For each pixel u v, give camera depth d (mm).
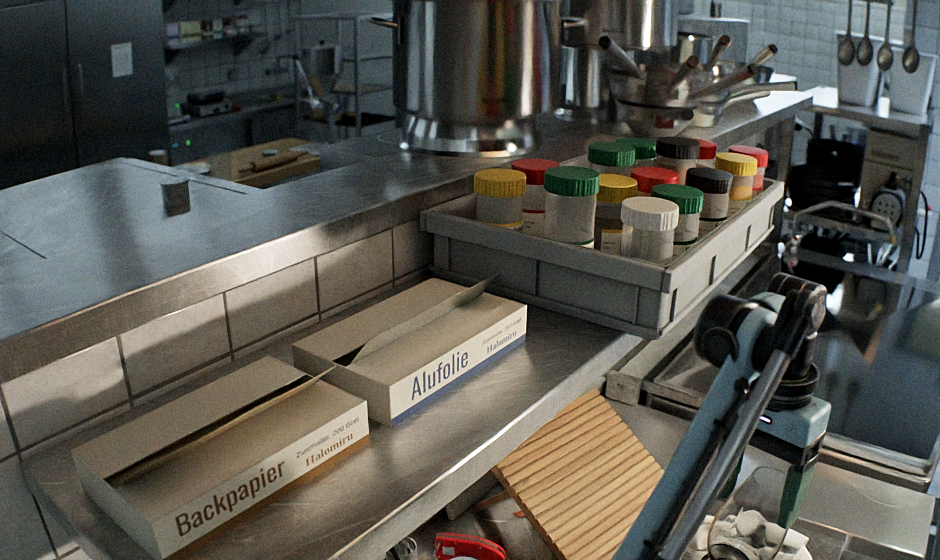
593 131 1582
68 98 4119
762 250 2545
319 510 642
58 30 3924
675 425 1601
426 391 809
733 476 723
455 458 724
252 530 610
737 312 550
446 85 1263
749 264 2499
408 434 762
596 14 1483
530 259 1039
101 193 1383
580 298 1009
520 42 1244
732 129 1702
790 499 651
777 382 508
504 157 1328
